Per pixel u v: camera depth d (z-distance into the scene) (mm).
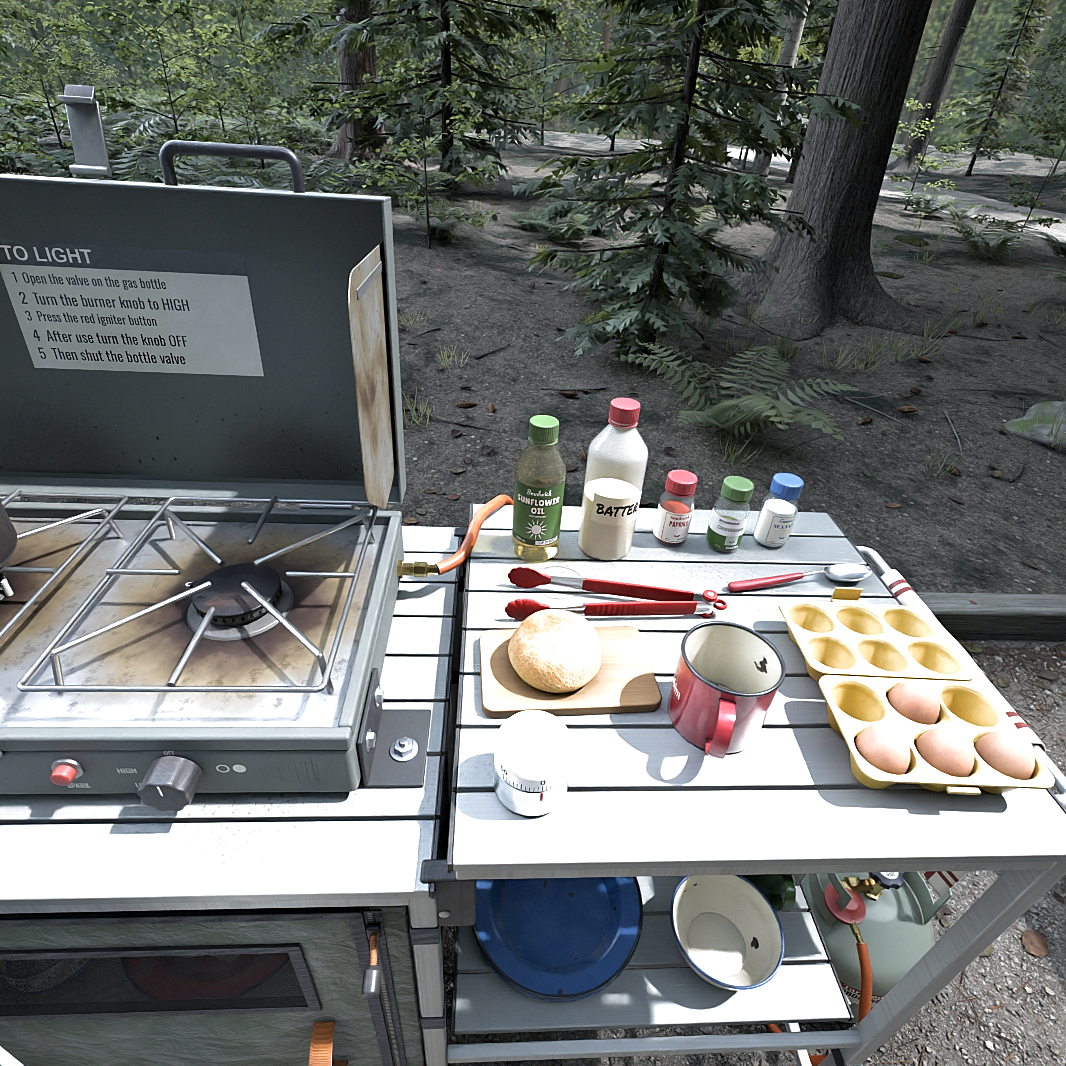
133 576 653
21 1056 682
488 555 773
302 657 574
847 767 550
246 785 518
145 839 502
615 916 832
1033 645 1947
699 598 704
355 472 784
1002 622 1913
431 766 572
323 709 528
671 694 575
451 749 1069
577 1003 765
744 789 533
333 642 541
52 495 701
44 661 553
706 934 835
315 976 600
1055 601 1954
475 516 804
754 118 2794
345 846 507
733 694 507
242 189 602
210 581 617
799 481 780
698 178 3098
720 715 499
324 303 679
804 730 580
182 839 504
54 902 466
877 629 668
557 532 754
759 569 782
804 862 483
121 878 477
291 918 527
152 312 675
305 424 748
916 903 1044
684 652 541
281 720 516
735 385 2966
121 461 761
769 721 586
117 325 680
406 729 597
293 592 647
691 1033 1077
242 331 689
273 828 516
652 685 599
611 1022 752
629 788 524
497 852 470
